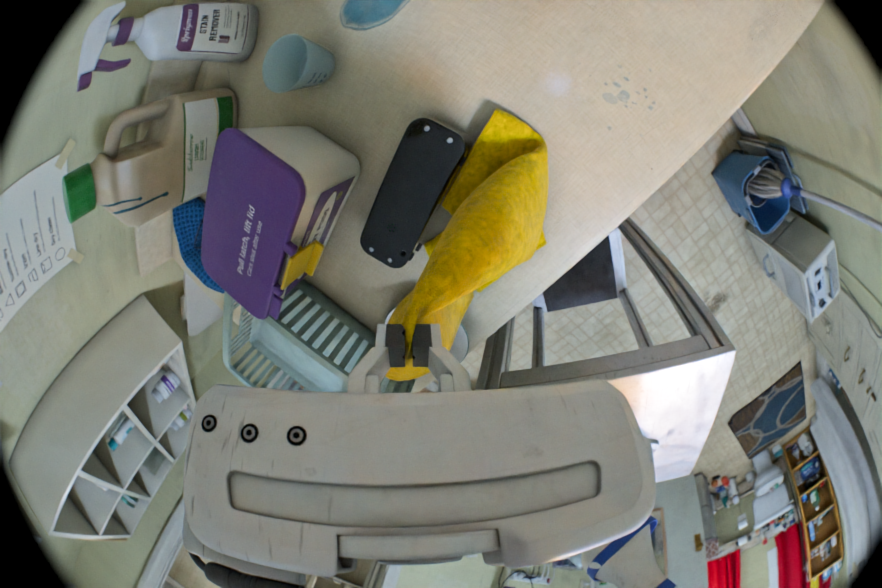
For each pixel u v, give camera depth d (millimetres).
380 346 143
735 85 157
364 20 210
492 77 233
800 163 459
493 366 498
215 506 67
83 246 207
